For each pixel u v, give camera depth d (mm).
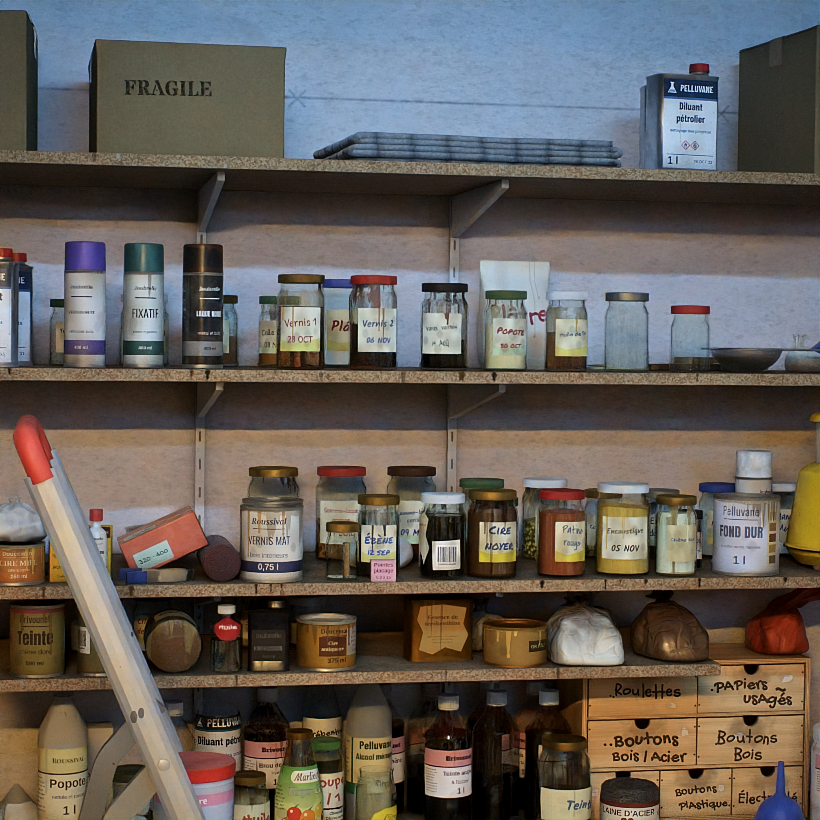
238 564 2969
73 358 2921
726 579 3091
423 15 3416
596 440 3508
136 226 3334
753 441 3566
